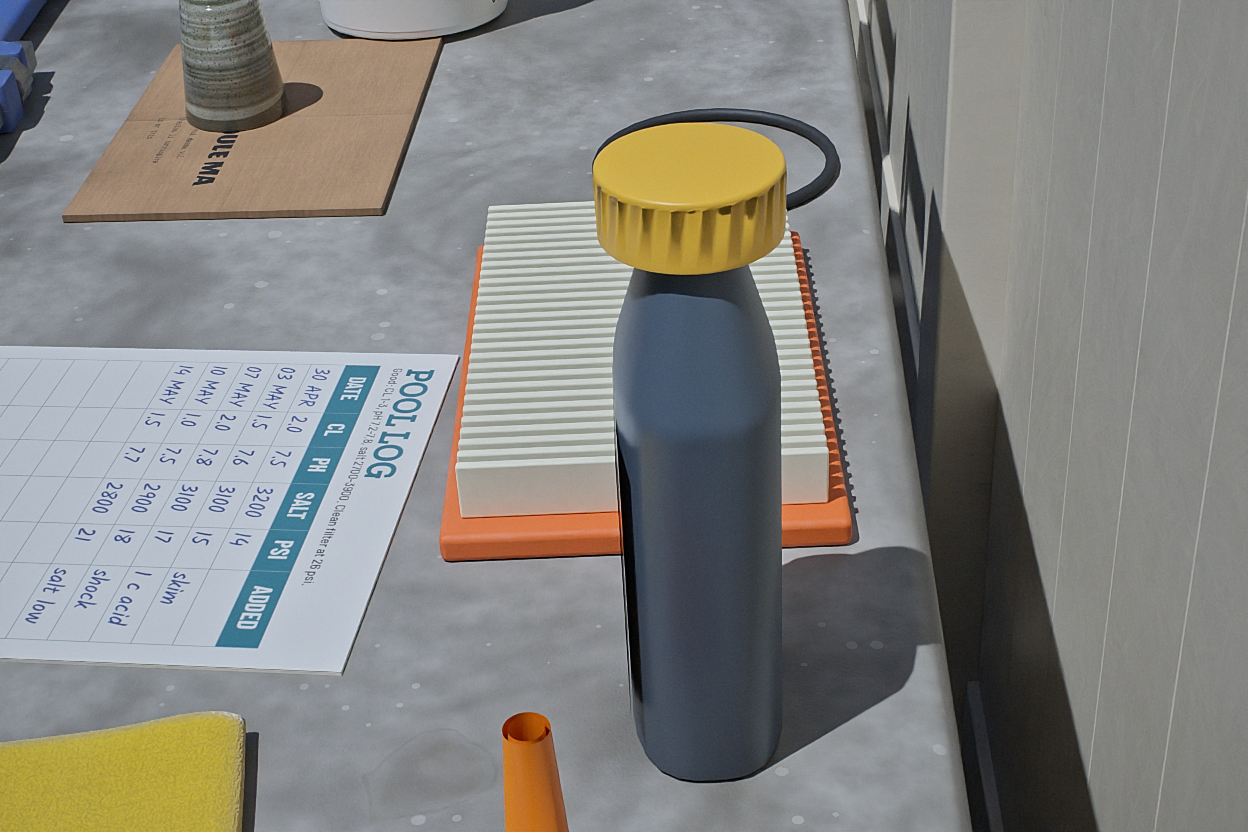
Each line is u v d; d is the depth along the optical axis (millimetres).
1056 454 1242
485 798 598
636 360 532
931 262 1528
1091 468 1115
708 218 504
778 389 542
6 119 1062
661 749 596
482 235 932
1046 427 1282
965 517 1596
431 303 876
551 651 658
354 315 869
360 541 716
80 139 1057
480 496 701
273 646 665
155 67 1145
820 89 1066
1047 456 1279
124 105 1096
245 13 1021
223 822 577
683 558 549
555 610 677
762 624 569
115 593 696
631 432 537
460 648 661
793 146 1003
